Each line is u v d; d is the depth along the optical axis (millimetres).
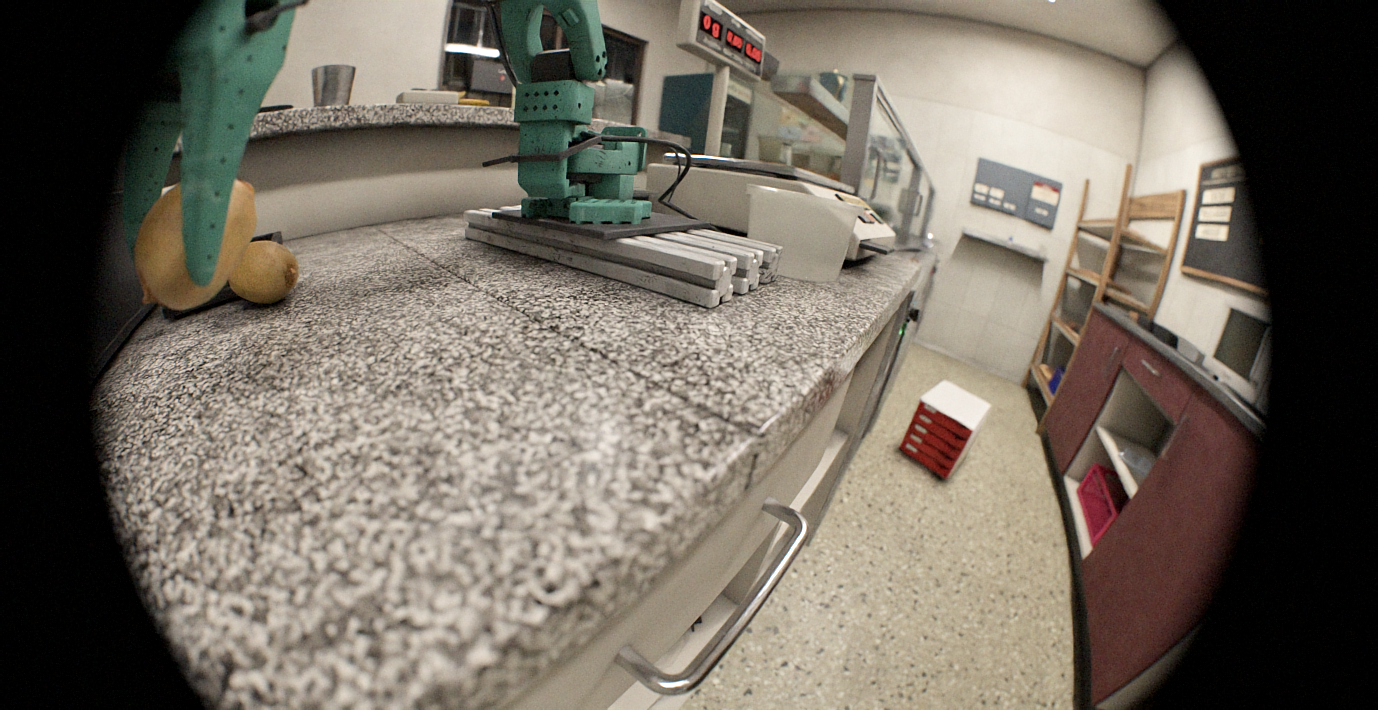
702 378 163
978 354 2689
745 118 3301
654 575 102
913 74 2354
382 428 106
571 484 101
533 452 110
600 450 115
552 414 128
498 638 59
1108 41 1126
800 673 740
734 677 733
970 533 1152
